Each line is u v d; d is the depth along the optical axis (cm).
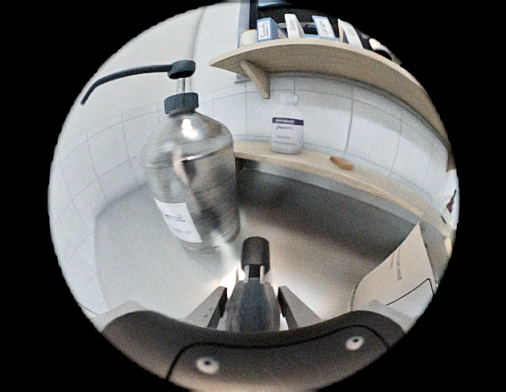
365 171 19.4
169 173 9.2
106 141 17.7
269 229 21.0
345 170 18.3
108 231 16.7
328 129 24.8
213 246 16.3
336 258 15.4
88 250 14.3
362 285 8.8
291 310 6.4
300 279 13.5
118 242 15.3
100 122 11.9
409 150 12.4
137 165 32.6
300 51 9.1
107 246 13.4
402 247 5.3
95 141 13.3
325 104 21.4
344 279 12.3
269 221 22.6
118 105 15.1
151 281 11.5
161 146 7.9
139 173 34.4
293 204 26.6
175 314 8.6
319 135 27.0
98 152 16.1
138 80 15.2
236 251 17.5
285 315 7.3
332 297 10.6
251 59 14.3
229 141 12.0
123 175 28.4
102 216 20.4
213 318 5.8
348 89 15.5
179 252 16.5
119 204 26.0
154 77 19.7
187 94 8.4
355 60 5.3
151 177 9.4
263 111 30.7
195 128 8.9
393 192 12.8
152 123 31.1
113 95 10.5
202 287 12.5
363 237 17.7
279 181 35.3
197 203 11.8
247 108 32.3
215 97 34.4
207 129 9.5
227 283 13.3
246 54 12.1
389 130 14.6
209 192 12.0
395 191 13.2
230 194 14.8
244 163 42.4
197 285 12.7
